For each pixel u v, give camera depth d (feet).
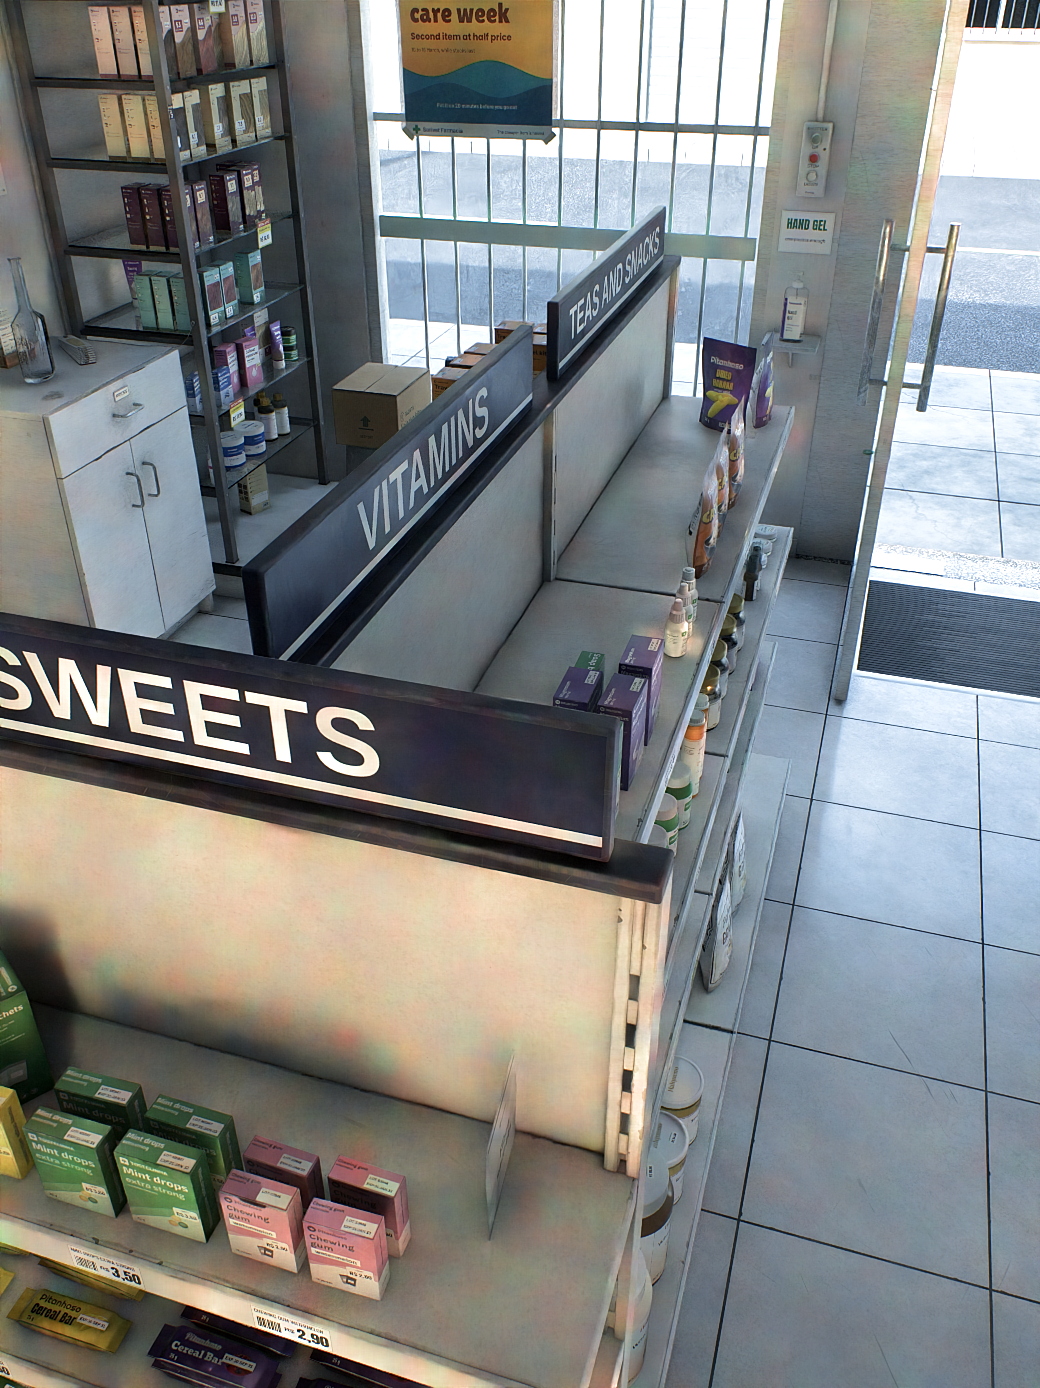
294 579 3.238
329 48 12.324
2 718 2.979
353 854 2.879
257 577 3.056
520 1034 3.034
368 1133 3.227
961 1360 5.917
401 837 2.707
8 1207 3.041
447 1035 3.127
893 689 11.233
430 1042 3.164
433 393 6.378
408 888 2.882
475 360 6.586
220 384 11.990
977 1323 6.076
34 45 10.653
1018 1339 6.006
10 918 3.464
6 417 9.648
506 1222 3.002
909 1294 6.207
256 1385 3.345
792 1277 6.288
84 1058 3.447
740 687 6.622
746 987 8.034
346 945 3.063
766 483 6.846
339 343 14.030
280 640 3.216
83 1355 3.496
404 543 3.978
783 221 11.830
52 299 11.471
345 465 14.874
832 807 9.703
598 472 6.600
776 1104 7.224
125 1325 3.546
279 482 14.490
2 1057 3.194
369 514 3.658
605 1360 3.480
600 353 5.984
